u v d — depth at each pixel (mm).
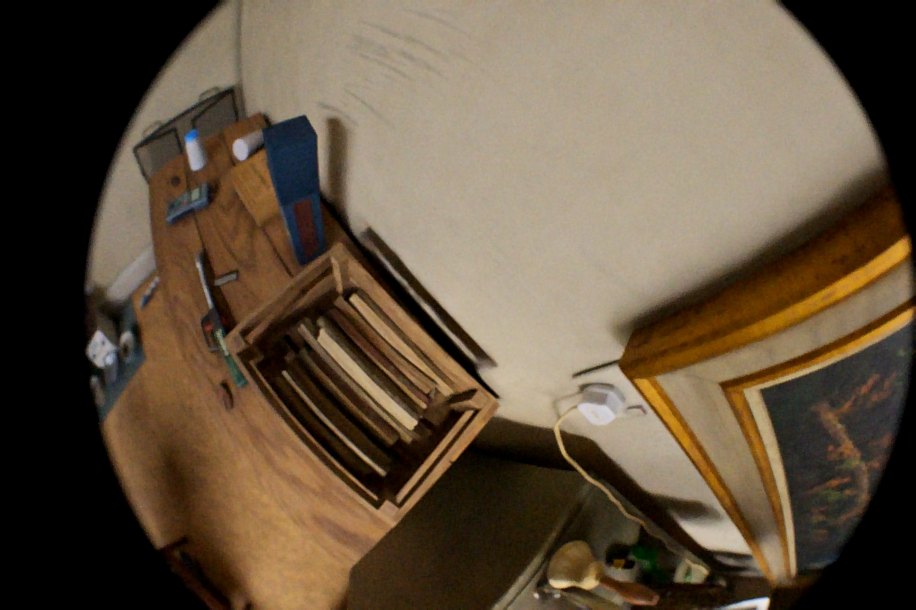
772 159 93
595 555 301
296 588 551
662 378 203
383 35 184
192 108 376
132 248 446
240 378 308
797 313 92
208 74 346
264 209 392
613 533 327
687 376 195
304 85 316
